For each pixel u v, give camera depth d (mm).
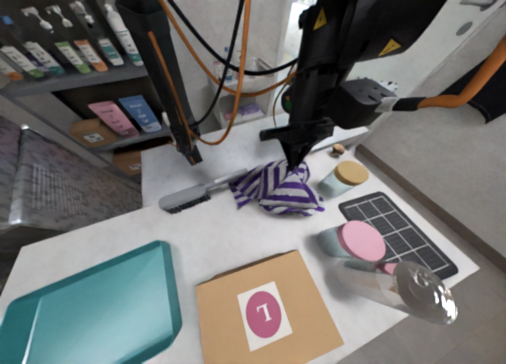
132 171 1277
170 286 232
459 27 764
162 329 221
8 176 357
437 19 819
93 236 305
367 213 318
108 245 295
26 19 645
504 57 63
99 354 208
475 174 941
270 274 170
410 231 295
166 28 181
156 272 263
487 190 919
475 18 717
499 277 951
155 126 1006
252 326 145
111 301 241
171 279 244
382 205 328
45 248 294
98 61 671
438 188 1122
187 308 237
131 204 806
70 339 217
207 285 165
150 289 249
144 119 939
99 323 226
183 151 373
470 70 810
